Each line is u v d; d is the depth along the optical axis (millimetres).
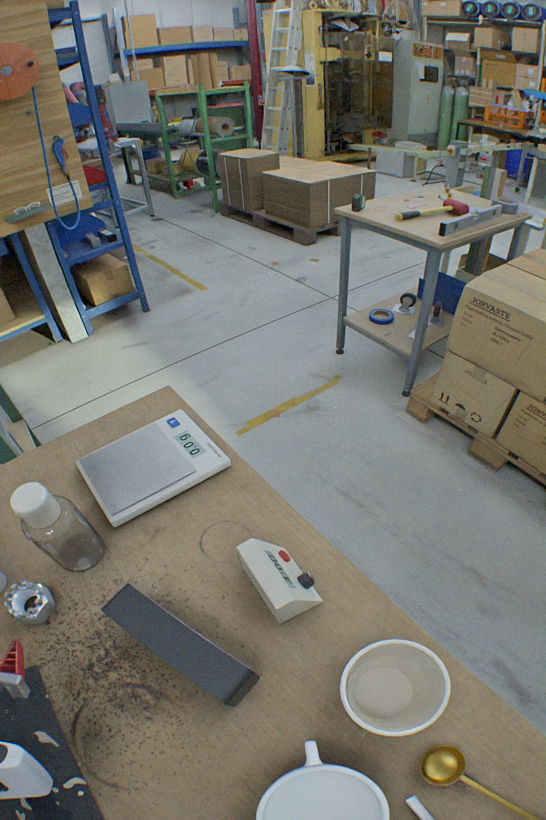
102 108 3111
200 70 2956
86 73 1502
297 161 3586
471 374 1434
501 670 1030
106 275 2326
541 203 4128
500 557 1306
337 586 439
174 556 476
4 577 450
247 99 3272
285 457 1691
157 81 5993
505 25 4314
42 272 2021
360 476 1602
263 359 2153
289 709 346
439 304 1854
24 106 1439
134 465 549
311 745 284
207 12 5860
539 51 3938
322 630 404
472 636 1123
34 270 2357
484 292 1230
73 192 1831
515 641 1089
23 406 2005
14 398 2056
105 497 513
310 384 1997
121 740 323
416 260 2933
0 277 2708
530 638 1088
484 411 1468
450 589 1245
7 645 391
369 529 1434
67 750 308
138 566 467
